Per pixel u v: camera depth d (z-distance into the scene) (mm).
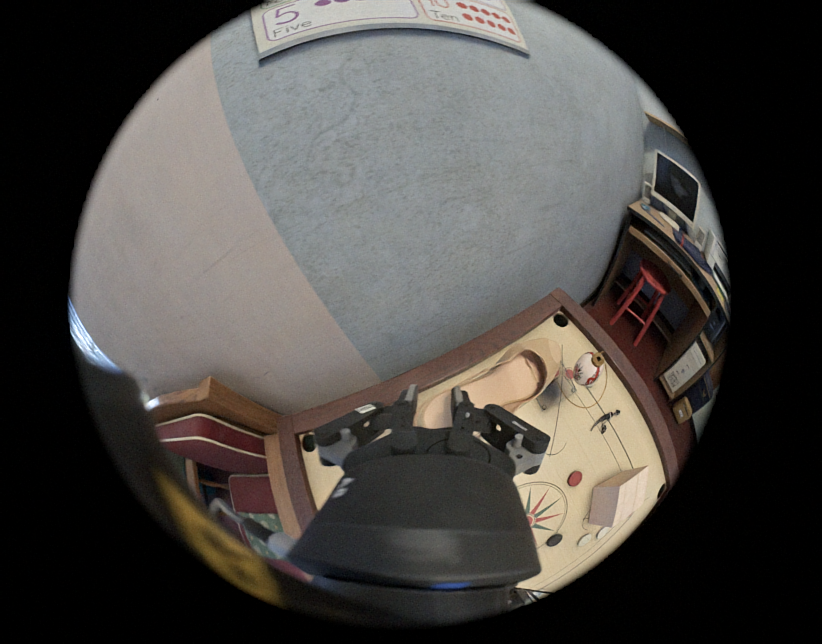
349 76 129
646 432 129
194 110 67
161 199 112
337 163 203
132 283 131
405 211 277
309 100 137
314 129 165
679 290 382
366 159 211
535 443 74
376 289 349
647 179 396
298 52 79
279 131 149
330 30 63
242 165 156
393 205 265
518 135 232
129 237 95
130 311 144
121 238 81
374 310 379
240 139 133
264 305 286
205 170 133
